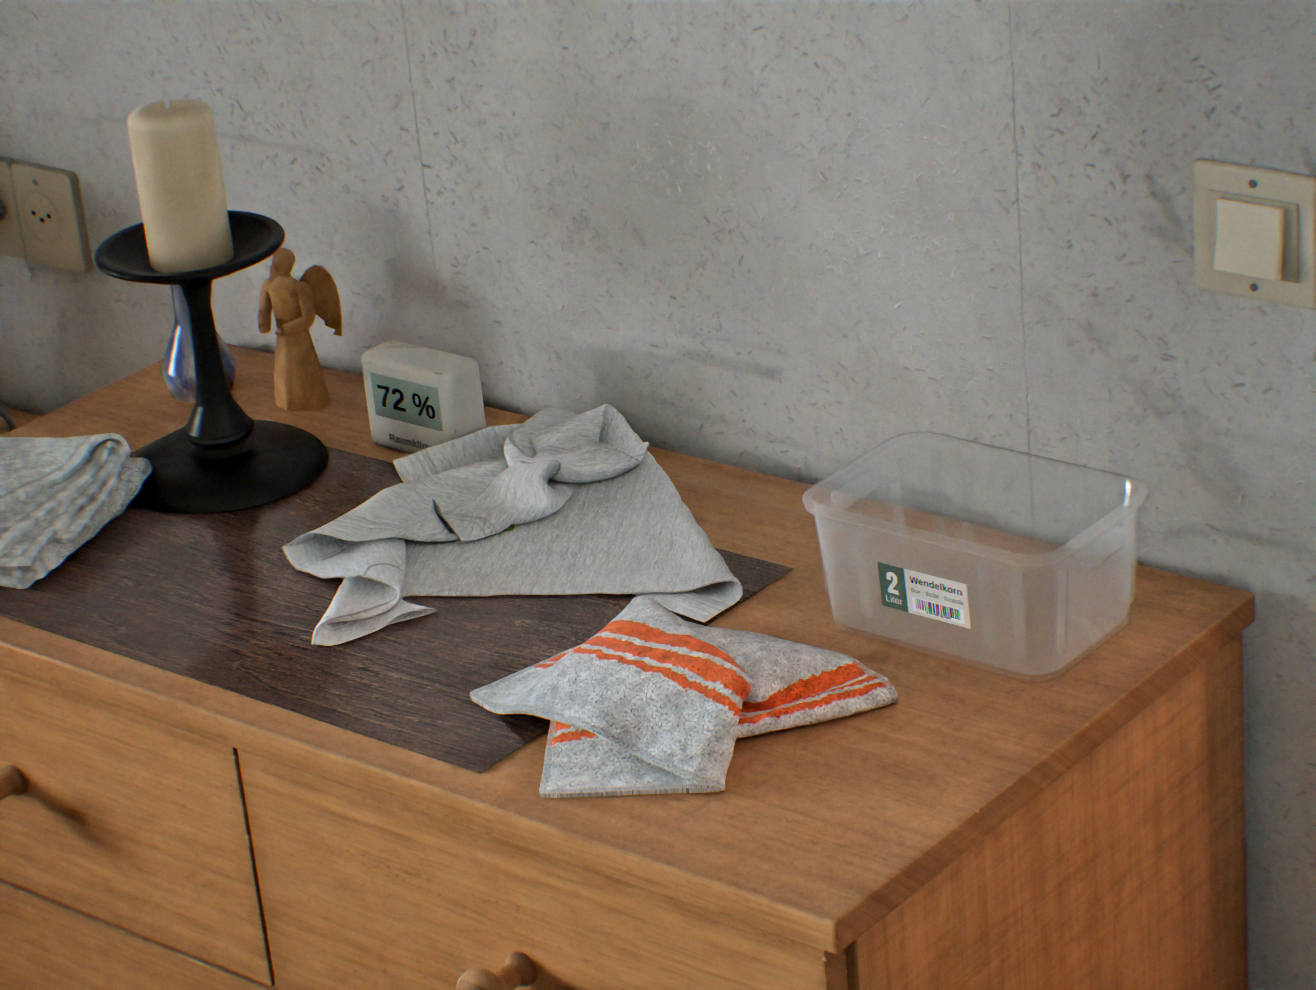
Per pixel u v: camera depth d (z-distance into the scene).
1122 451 2.196
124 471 2.412
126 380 2.646
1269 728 2.210
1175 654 2.083
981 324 2.229
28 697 2.264
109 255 2.388
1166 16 2.043
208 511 2.397
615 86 2.352
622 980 1.985
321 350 2.662
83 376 2.872
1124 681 2.055
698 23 2.281
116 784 2.238
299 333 2.540
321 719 2.099
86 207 2.778
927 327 2.259
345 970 2.157
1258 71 2.018
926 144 2.198
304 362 2.546
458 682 2.128
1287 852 2.242
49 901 2.350
